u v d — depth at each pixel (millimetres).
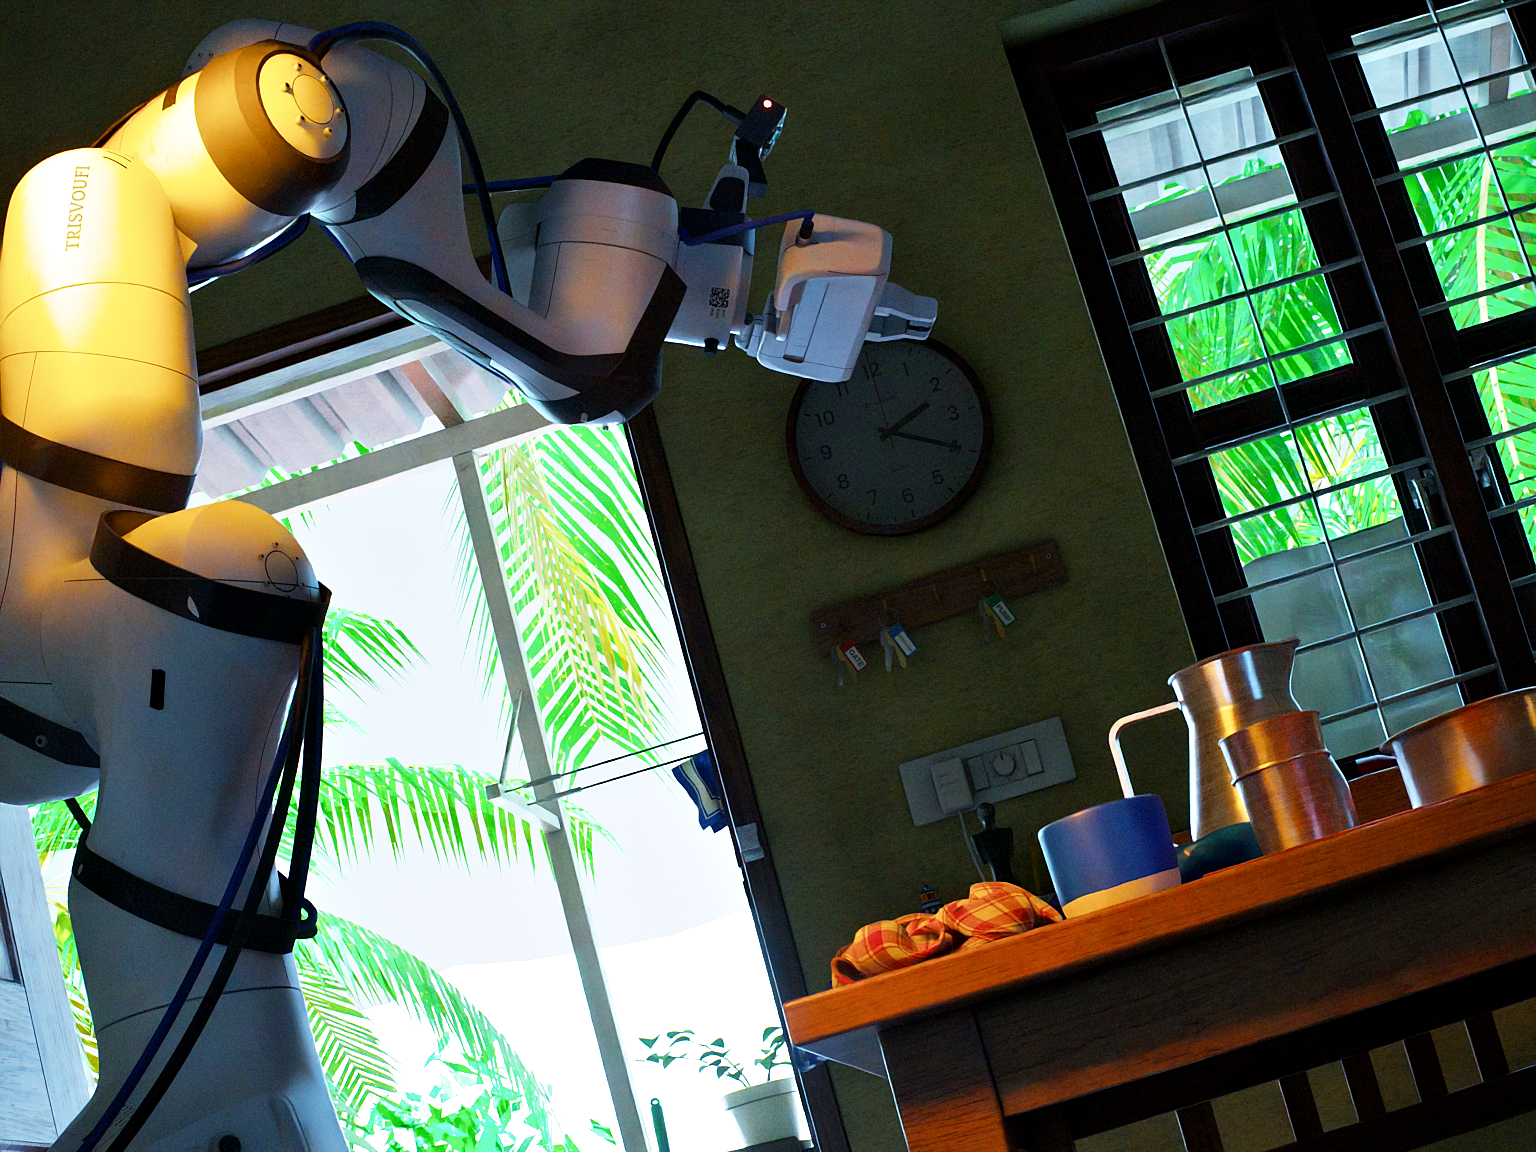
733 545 3786
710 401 3837
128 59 4117
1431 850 1584
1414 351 3778
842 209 3865
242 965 1369
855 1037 1660
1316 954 1633
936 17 3904
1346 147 3858
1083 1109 2299
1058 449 3737
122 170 1523
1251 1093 3508
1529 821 1578
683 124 3934
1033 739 3654
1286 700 1992
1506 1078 2439
